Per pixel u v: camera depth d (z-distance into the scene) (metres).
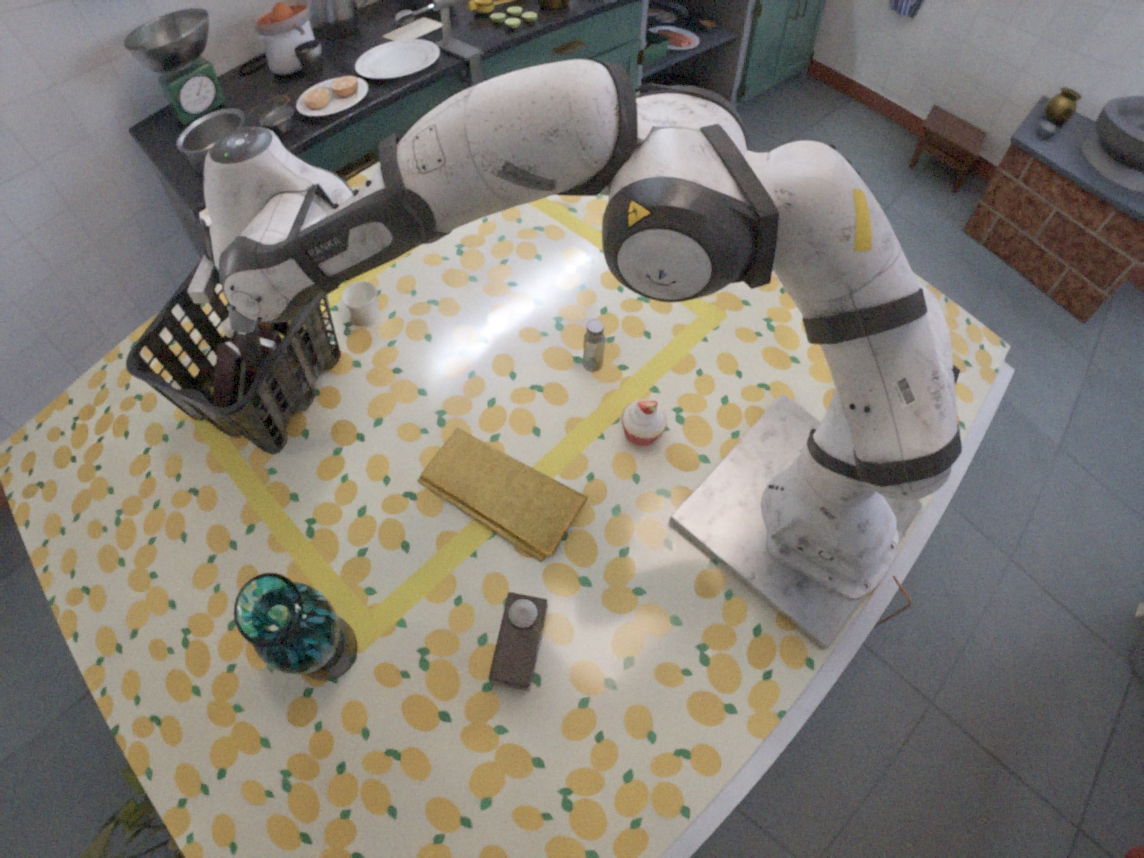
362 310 1.056
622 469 0.960
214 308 0.994
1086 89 2.047
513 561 0.885
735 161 0.439
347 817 0.695
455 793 0.720
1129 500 1.760
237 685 0.777
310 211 0.584
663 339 1.085
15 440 0.969
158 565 0.861
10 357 1.486
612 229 0.439
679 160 0.433
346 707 0.773
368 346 1.075
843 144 2.709
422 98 1.482
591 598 0.859
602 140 0.440
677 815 0.707
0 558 1.620
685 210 0.413
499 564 0.883
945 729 1.422
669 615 0.846
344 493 0.934
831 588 0.840
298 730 0.752
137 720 0.735
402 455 0.969
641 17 1.835
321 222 0.503
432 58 1.433
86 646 0.784
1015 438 1.893
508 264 1.173
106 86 1.275
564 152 0.445
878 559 0.804
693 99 0.486
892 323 0.484
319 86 1.387
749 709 0.777
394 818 0.699
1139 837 1.259
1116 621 1.543
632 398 1.024
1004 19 2.108
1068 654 1.500
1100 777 1.324
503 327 1.096
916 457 0.530
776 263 0.489
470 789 0.724
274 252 0.525
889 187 2.554
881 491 0.574
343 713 0.768
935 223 2.445
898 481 0.541
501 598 0.858
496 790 0.724
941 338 0.589
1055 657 1.499
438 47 1.489
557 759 0.747
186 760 0.713
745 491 0.922
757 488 0.924
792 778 1.388
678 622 0.841
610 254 0.453
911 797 1.334
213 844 0.657
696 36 2.276
